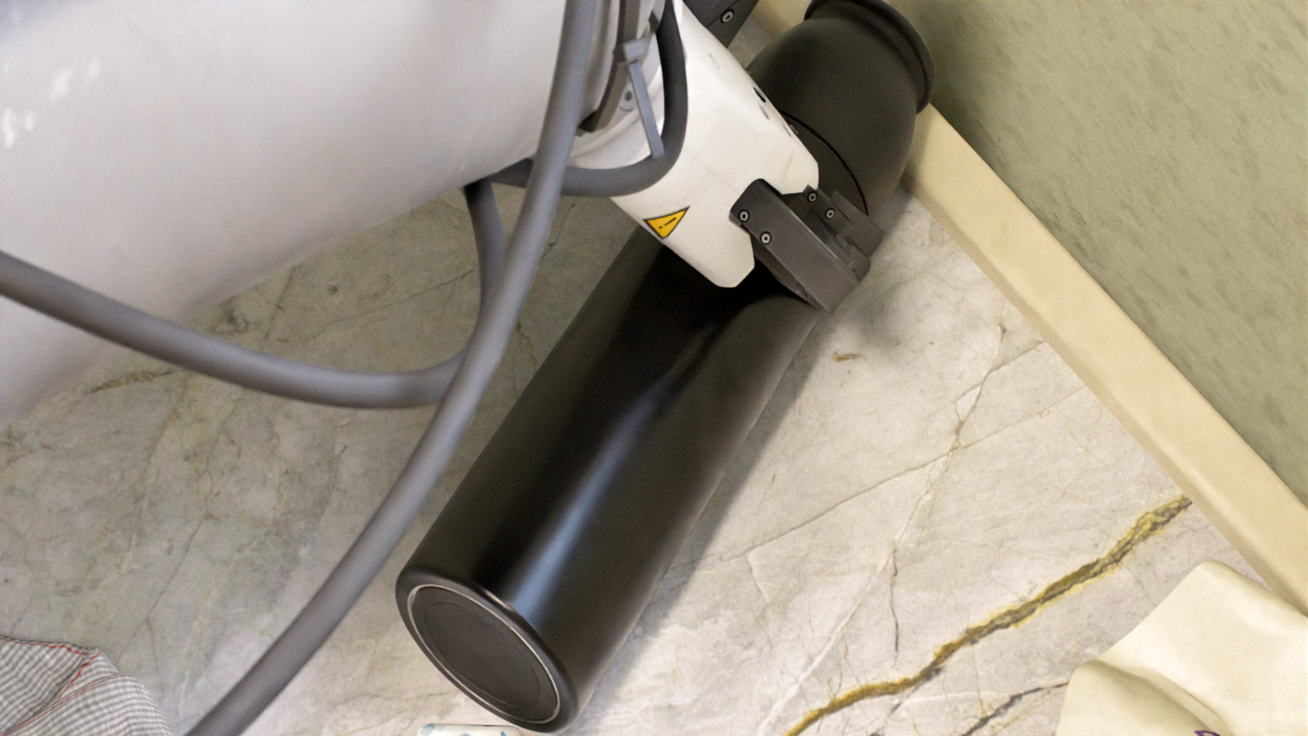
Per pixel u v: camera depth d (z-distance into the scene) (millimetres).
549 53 629
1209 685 908
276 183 583
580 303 989
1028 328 992
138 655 910
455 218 1006
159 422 956
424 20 593
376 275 991
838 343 985
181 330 512
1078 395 979
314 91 579
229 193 576
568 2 579
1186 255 1057
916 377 979
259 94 571
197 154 567
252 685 496
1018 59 1091
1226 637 906
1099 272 1113
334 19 579
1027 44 1081
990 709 914
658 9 762
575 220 1008
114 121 553
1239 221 1019
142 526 935
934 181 1011
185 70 560
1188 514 956
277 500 942
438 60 599
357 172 598
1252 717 899
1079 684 890
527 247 548
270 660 499
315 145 585
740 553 940
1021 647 926
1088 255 1114
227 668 909
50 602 919
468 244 1000
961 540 946
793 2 1051
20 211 543
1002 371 982
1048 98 1086
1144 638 916
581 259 999
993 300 998
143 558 929
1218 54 984
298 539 935
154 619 917
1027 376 982
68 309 503
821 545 943
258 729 899
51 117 544
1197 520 955
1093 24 1038
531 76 628
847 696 914
